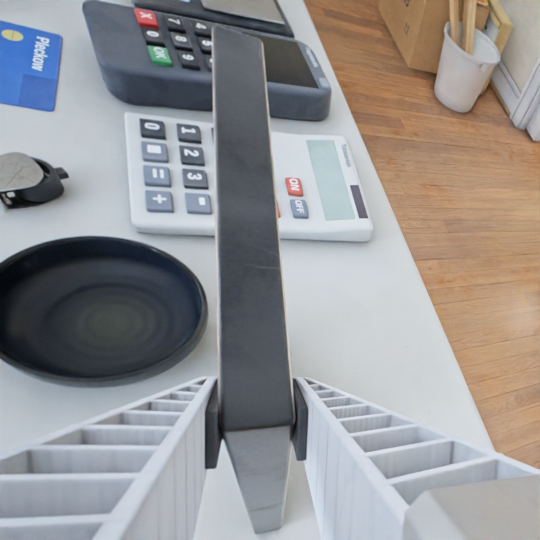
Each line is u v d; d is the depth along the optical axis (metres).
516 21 1.851
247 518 0.234
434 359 0.334
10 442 0.205
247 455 0.099
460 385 0.334
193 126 0.311
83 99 0.300
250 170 0.111
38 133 0.276
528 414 1.268
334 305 0.316
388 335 0.325
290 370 0.093
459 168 1.649
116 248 0.246
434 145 1.643
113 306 0.246
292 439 0.099
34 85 0.288
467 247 1.471
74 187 0.271
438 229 1.447
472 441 0.317
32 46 0.300
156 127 0.298
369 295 0.334
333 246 0.339
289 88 0.355
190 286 0.258
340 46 1.657
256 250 0.101
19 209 0.251
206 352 0.262
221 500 0.232
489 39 1.729
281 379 0.090
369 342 0.315
